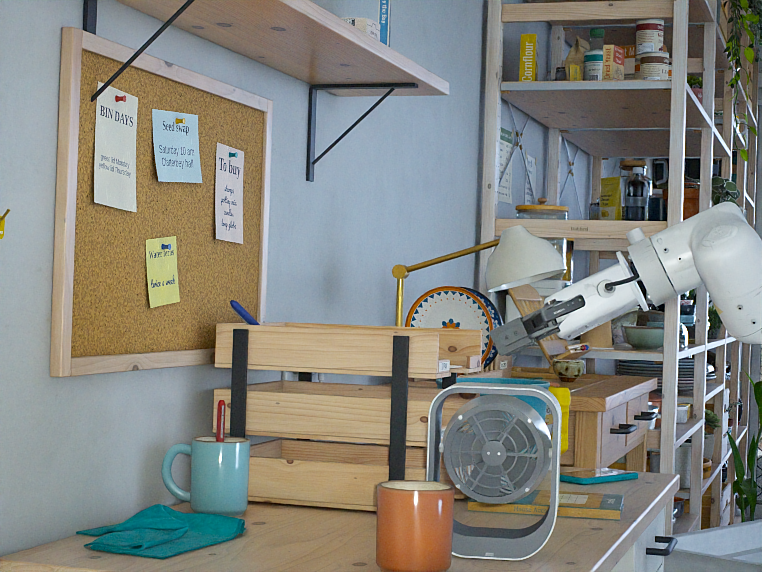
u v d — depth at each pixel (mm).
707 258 1484
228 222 2084
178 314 1939
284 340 1955
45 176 1621
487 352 2797
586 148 4926
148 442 1888
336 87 2407
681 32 3426
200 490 1838
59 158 1640
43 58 1609
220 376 2106
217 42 2037
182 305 1950
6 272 1550
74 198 1652
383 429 1909
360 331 1921
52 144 1633
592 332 3546
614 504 1962
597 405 2623
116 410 1800
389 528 1491
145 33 1845
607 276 1572
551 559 1617
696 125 4187
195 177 1964
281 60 2179
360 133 2693
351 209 2656
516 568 1556
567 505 1939
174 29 1925
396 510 1486
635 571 2093
